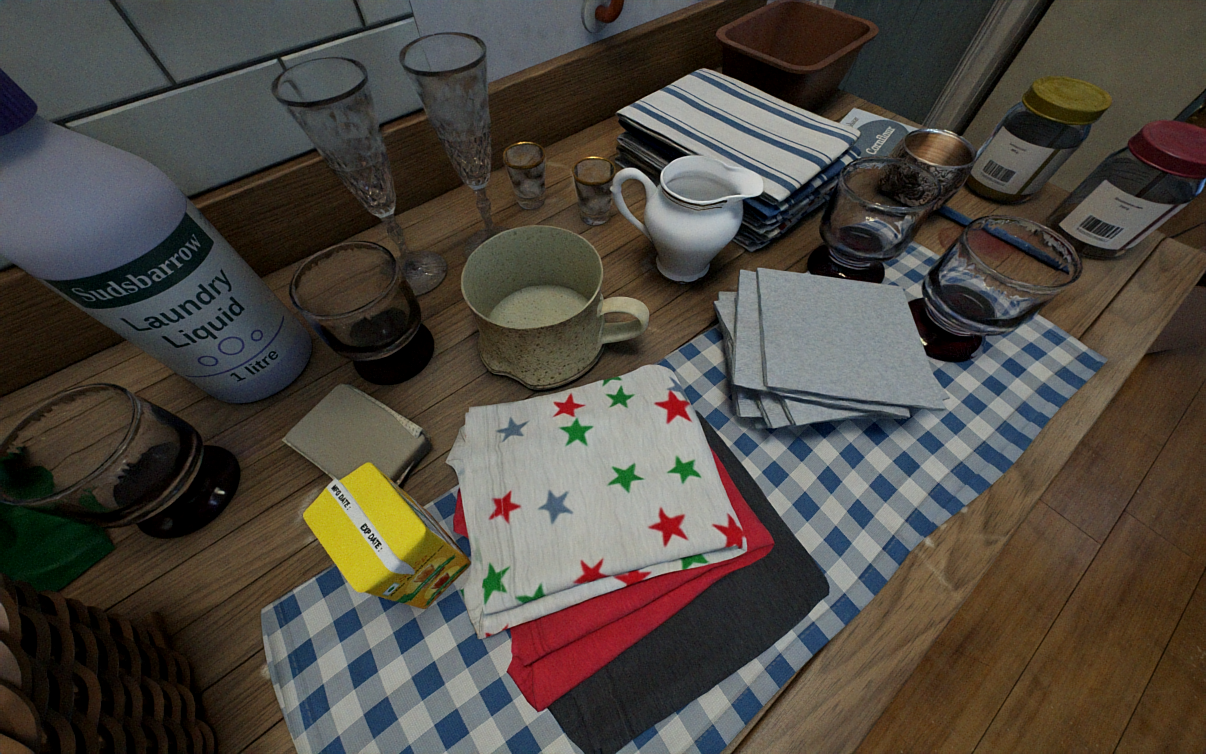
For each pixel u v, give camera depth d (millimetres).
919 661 284
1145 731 955
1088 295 440
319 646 290
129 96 339
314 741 264
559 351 360
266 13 355
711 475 314
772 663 281
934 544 320
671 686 257
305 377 406
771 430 367
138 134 354
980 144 1637
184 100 358
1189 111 1243
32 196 237
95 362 419
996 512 331
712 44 659
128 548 329
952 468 345
